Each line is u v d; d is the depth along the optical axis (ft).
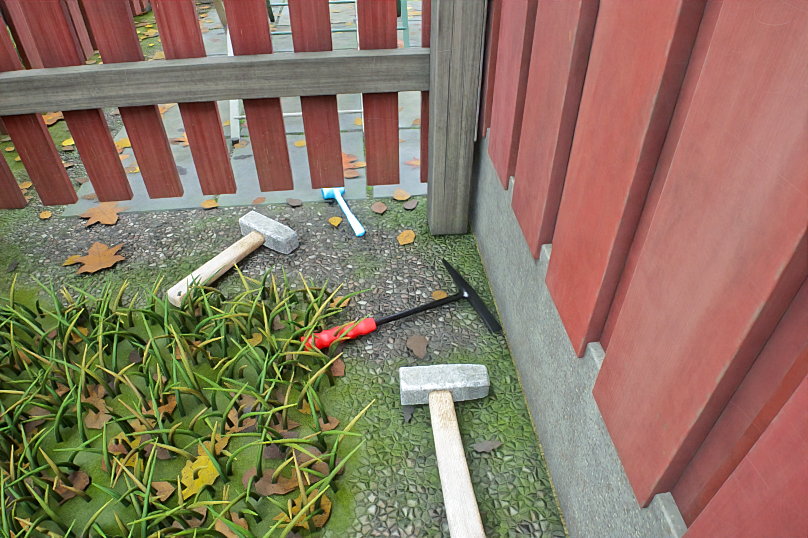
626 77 1.412
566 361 2.074
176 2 2.872
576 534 2.056
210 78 3.052
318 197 4.011
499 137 2.794
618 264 1.627
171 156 3.487
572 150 1.826
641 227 1.515
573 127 1.940
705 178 1.106
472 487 2.161
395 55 3.079
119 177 3.514
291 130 4.880
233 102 4.696
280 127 3.412
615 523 1.694
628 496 1.594
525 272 2.555
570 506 2.111
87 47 5.907
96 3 2.825
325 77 3.121
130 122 3.281
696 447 1.281
